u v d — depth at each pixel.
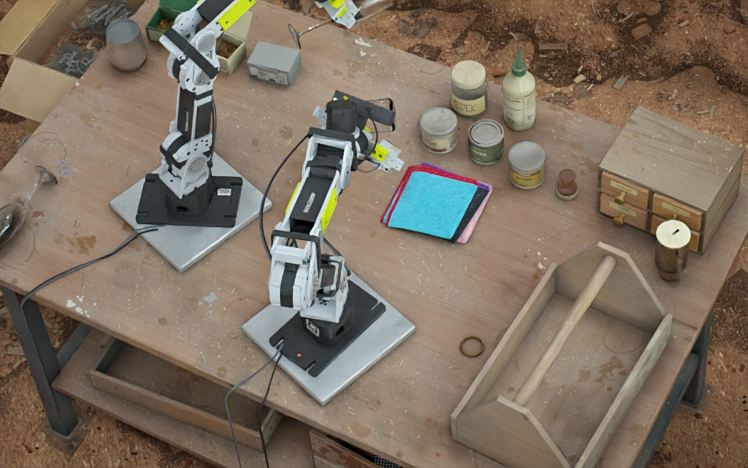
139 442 4.329
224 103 4.049
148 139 3.988
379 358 3.552
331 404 3.495
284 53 4.075
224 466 4.009
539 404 3.458
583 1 5.257
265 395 3.510
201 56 3.541
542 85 5.051
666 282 3.647
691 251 3.696
